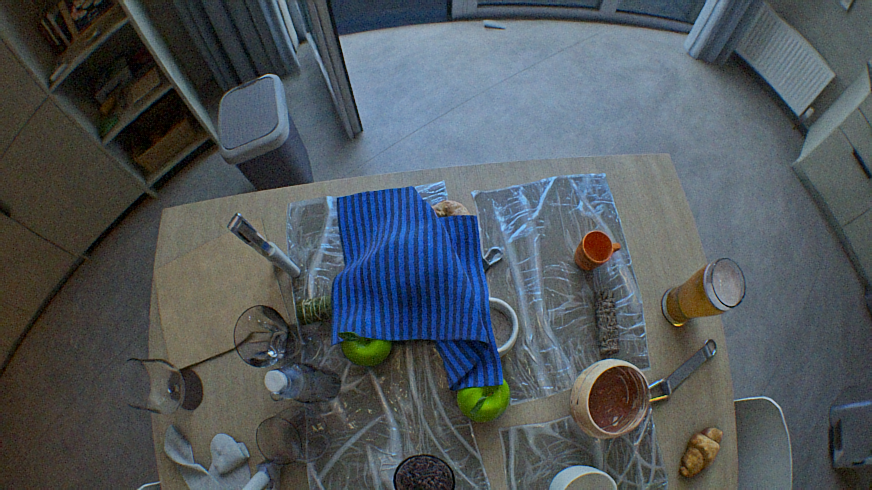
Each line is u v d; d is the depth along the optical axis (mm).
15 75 528
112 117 1092
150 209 1515
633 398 503
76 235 1214
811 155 1428
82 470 953
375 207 665
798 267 1409
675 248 643
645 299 607
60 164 939
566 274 625
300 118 1695
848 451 835
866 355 1160
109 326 1278
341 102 1401
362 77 1791
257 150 1095
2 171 665
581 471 428
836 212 1393
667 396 530
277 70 1764
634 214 669
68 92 867
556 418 535
